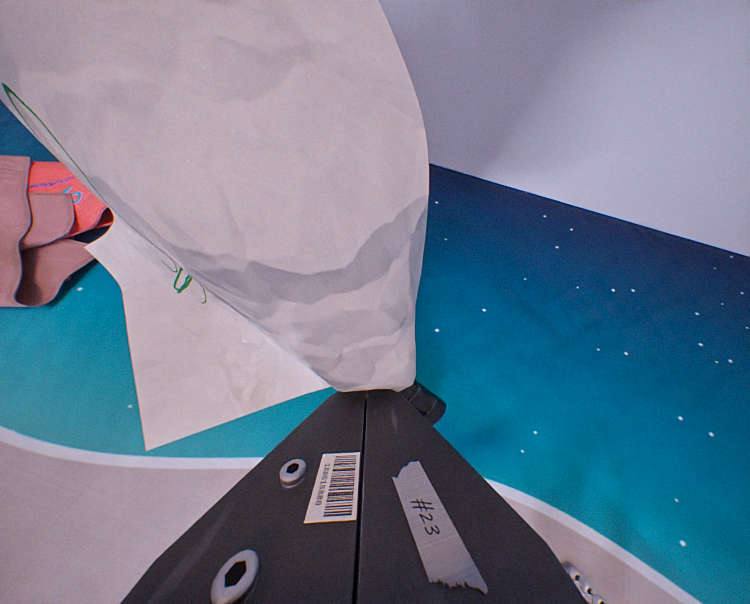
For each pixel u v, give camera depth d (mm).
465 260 200
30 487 115
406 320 84
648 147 176
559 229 226
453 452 56
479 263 200
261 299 52
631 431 151
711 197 193
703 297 204
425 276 189
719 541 129
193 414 133
